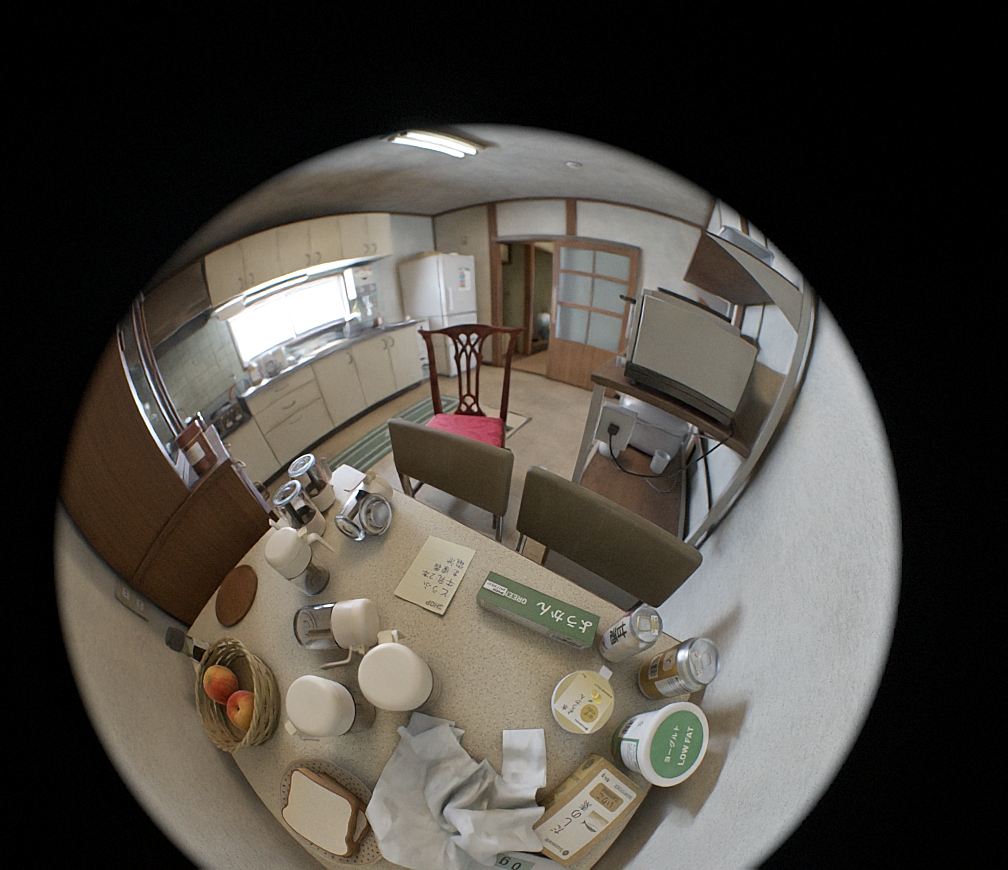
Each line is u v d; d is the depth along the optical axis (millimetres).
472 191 757
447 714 319
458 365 1137
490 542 485
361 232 949
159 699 155
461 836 169
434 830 203
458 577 444
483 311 2531
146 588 268
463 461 560
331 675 347
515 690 336
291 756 257
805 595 143
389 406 2502
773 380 244
